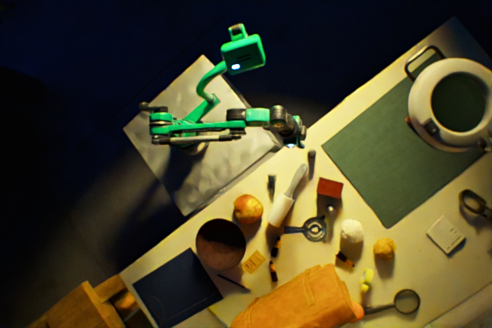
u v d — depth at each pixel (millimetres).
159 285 1127
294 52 1772
